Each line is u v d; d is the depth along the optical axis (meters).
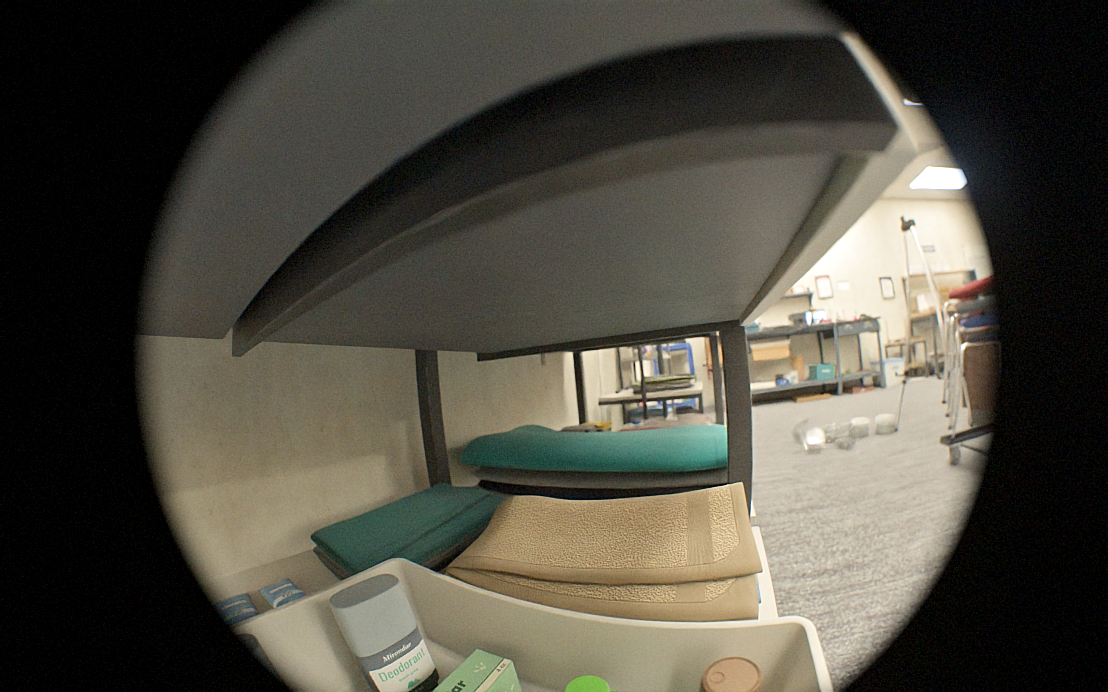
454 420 0.877
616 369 2.461
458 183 0.075
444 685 0.131
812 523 0.782
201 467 0.262
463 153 0.076
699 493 0.355
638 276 0.191
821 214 0.094
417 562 0.350
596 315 0.313
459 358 0.930
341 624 0.128
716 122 0.050
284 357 0.448
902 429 1.259
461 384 0.925
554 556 0.316
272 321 0.138
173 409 0.233
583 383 1.559
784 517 0.891
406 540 0.382
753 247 0.144
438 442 0.695
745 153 0.056
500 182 0.070
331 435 0.525
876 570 0.431
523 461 0.661
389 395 0.683
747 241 0.136
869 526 0.616
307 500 0.441
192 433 0.259
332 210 0.075
